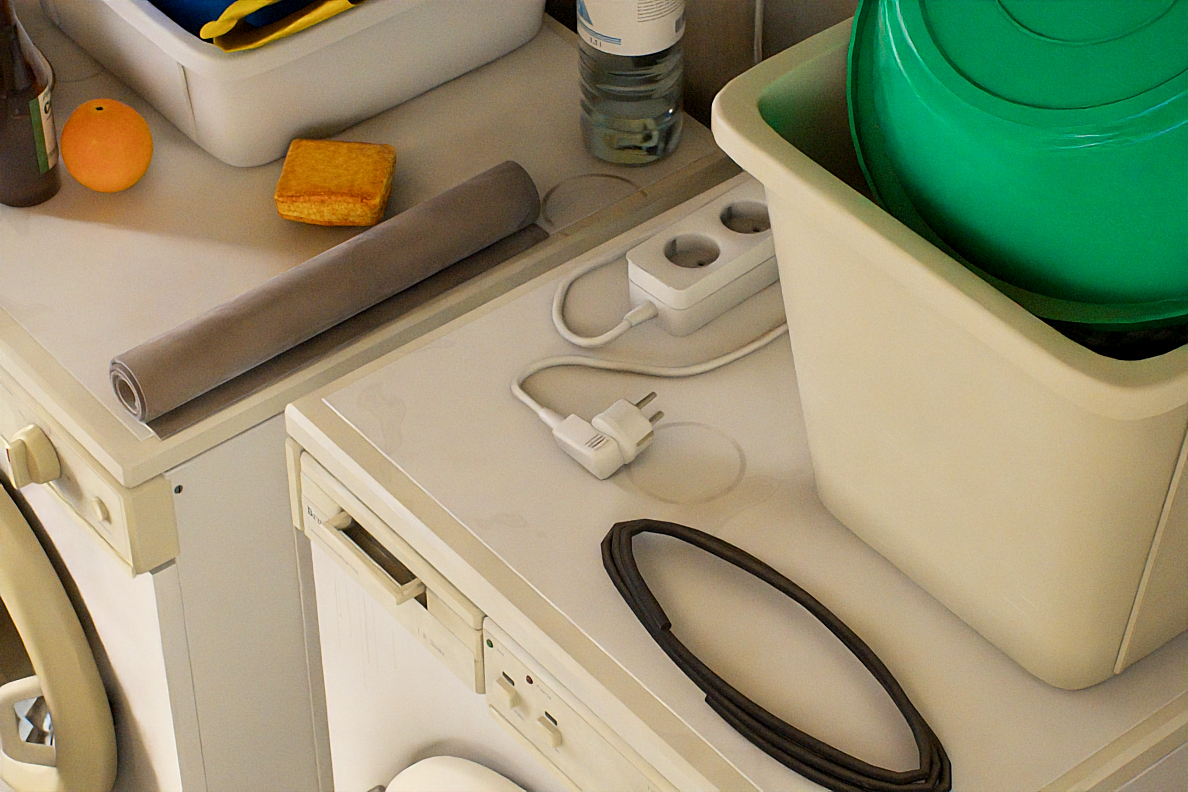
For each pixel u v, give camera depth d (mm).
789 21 2685
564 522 2048
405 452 2100
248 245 2454
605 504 2061
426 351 2178
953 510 1903
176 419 2295
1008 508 1845
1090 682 1925
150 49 2517
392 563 2129
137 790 2614
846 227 1781
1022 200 1727
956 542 1922
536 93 2604
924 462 1899
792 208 1862
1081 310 1765
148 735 2527
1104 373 1673
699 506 2059
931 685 1937
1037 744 1900
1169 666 1949
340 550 2110
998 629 1939
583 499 2064
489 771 2144
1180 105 1661
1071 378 1676
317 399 2142
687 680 1941
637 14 2421
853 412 1940
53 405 2329
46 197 2501
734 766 1888
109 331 2376
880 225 1769
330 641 2288
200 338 2290
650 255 2184
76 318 2387
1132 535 1812
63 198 2500
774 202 1882
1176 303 1739
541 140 2555
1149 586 1876
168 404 2279
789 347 2180
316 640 2520
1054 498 1797
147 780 2581
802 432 2113
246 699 2504
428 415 2128
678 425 2119
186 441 2293
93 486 2329
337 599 2243
